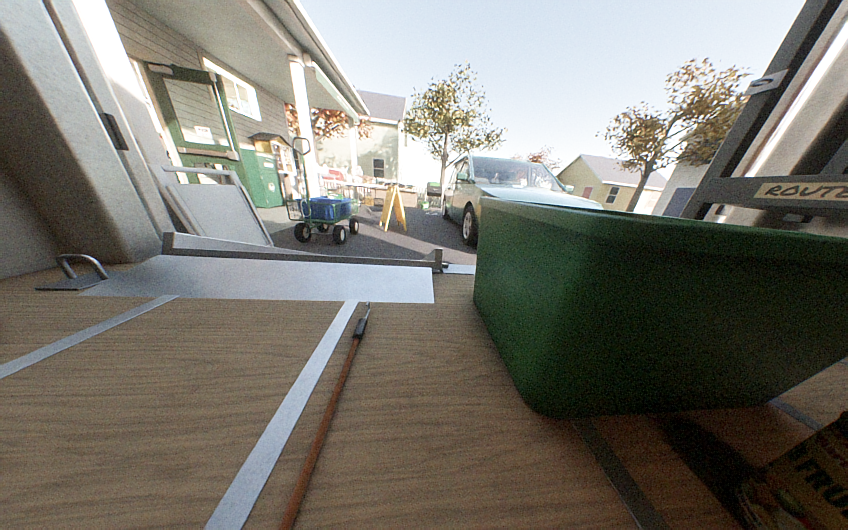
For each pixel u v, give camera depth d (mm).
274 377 215
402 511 135
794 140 492
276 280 384
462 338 299
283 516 125
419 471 155
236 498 133
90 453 147
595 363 155
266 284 373
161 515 124
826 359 192
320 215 2155
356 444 167
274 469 148
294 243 2231
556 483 156
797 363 190
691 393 199
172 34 2878
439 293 422
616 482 158
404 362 249
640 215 399
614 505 147
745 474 173
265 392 199
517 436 184
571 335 152
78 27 366
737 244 101
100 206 373
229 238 1382
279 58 3331
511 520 136
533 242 189
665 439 193
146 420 169
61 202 361
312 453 153
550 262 165
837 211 320
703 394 203
